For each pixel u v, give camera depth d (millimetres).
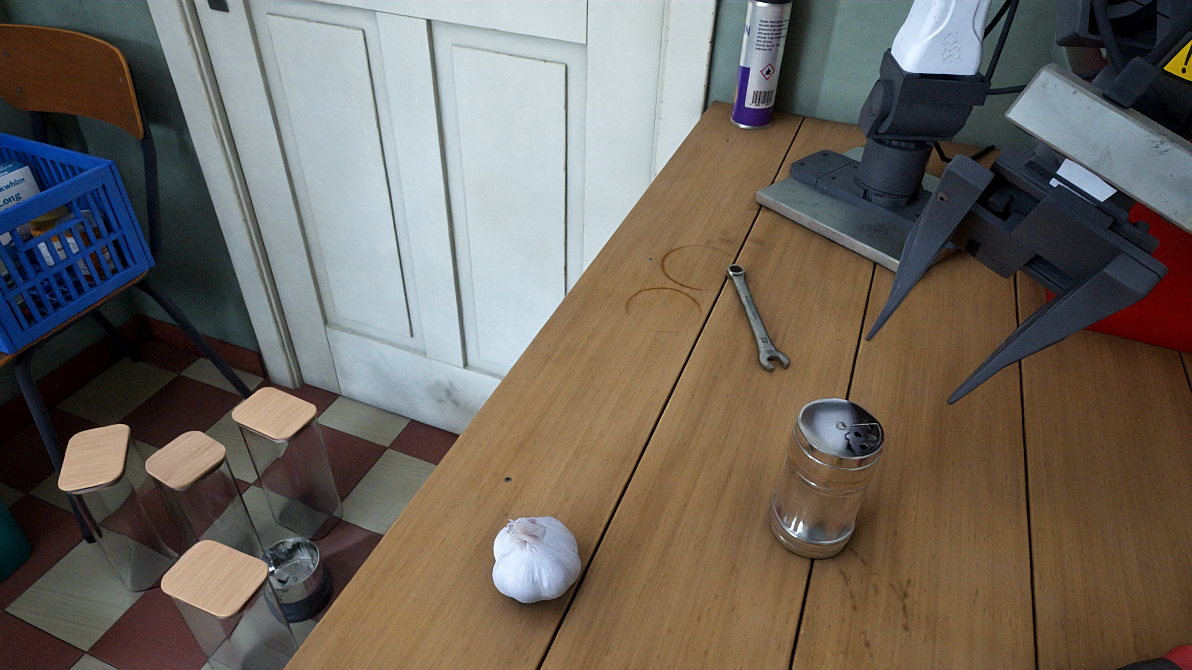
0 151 1396
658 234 745
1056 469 517
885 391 574
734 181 837
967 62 648
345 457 1662
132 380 1836
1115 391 581
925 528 476
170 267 1743
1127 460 526
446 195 1325
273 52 1297
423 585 435
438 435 1721
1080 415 560
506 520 472
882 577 447
